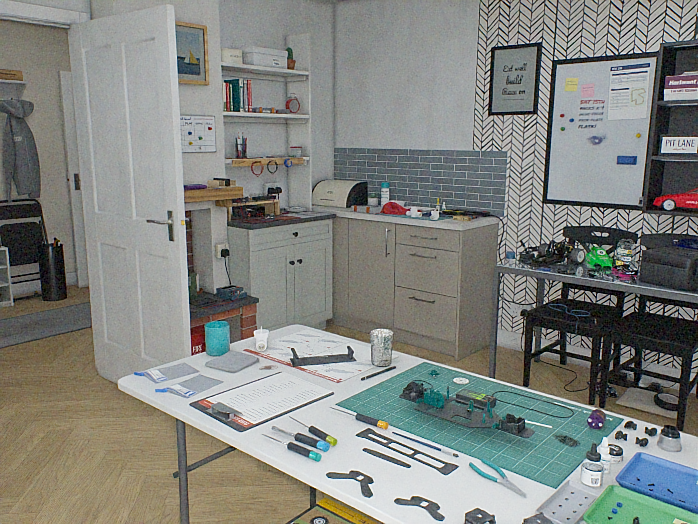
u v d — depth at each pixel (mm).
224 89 3990
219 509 2453
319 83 4885
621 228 3726
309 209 4658
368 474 1316
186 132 3746
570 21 3748
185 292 3093
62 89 5554
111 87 3236
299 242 4308
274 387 1754
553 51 3838
